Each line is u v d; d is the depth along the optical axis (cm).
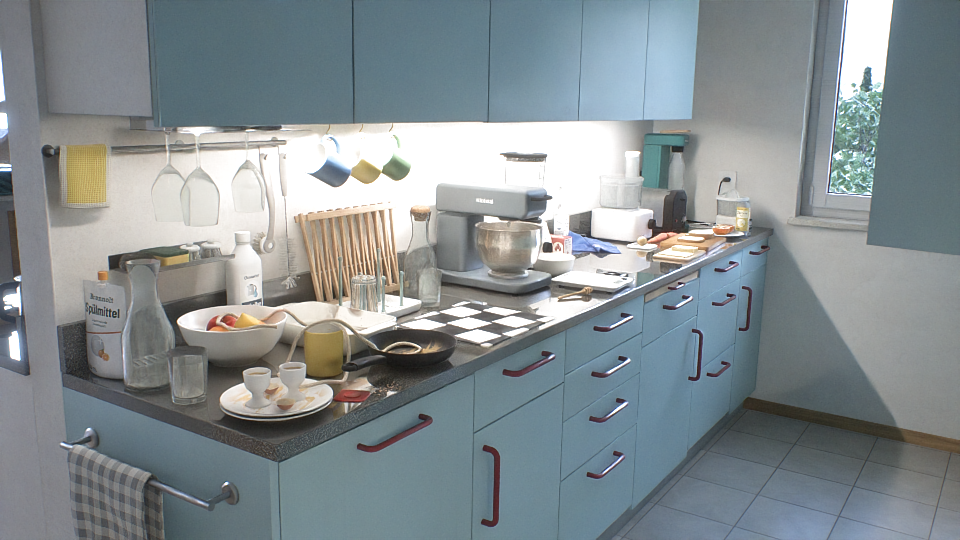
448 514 189.4
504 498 210.6
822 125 385.8
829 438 382.0
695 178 414.6
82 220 172.2
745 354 390.2
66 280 170.9
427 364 177.6
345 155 213.0
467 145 286.0
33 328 175.5
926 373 370.7
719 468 348.2
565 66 264.7
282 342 196.4
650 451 297.2
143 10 142.6
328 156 197.3
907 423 378.3
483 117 229.2
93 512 158.8
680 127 414.7
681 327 308.5
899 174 71.5
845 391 391.1
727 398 373.6
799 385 402.5
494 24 228.0
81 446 161.7
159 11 142.1
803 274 393.3
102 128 173.3
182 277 194.7
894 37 70.3
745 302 378.7
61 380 172.6
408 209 263.0
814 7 373.6
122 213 179.6
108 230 177.4
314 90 174.8
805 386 401.0
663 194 369.7
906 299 370.5
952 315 361.4
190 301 195.1
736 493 325.9
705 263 316.5
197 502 142.6
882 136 72.0
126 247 181.5
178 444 153.5
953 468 352.2
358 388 166.3
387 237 247.3
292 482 145.3
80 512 160.6
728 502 318.4
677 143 392.4
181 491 145.7
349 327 175.6
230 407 148.1
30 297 174.2
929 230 70.6
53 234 167.3
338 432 150.9
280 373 153.6
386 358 172.5
